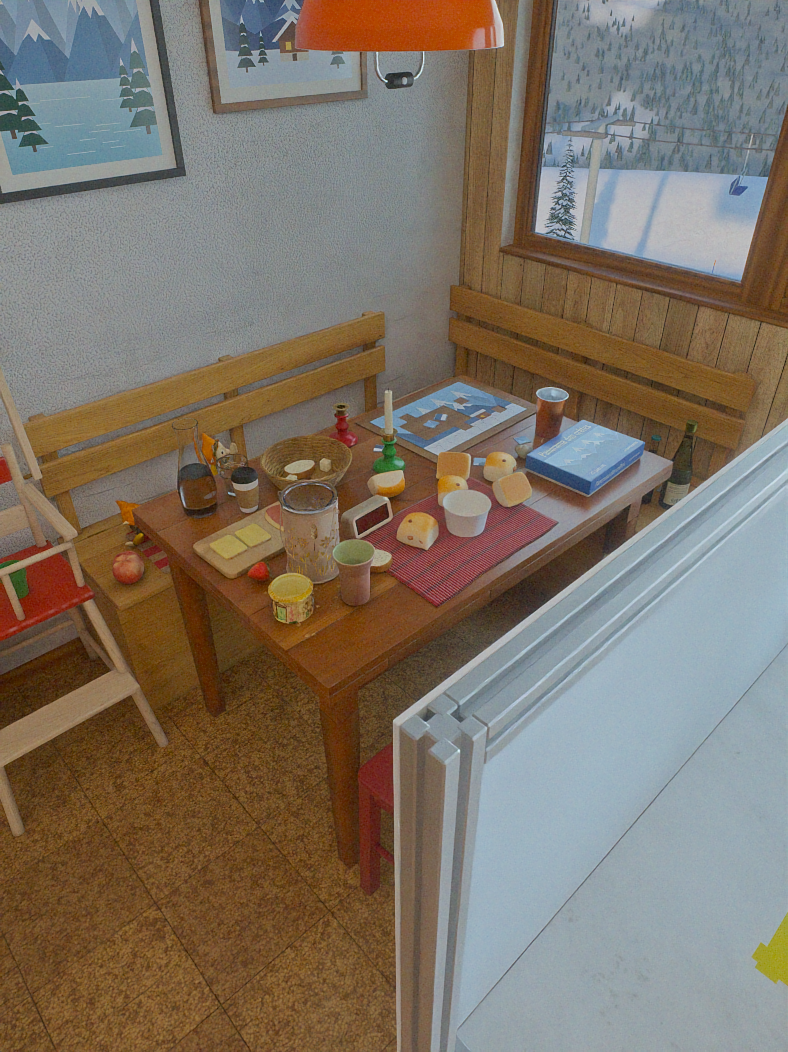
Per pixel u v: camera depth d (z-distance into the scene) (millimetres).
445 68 2469
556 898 959
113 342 2098
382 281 2682
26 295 1889
